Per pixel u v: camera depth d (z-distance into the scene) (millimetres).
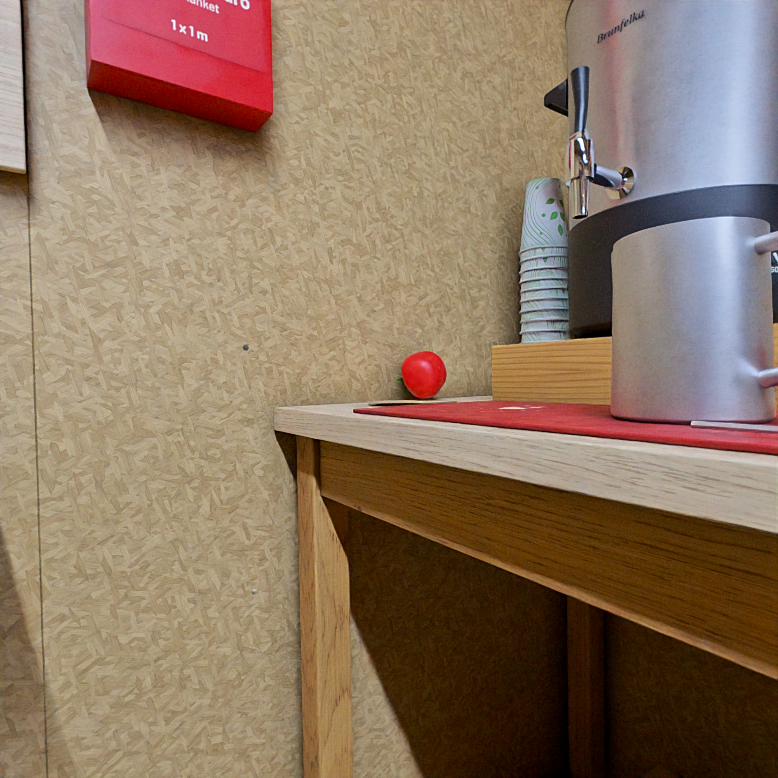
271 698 605
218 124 564
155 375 529
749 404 277
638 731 860
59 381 481
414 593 728
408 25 714
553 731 912
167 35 481
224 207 569
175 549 542
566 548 299
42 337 473
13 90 434
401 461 434
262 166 593
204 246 556
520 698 861
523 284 791
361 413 469
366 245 677
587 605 859
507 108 831
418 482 415
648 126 487
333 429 476
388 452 402
